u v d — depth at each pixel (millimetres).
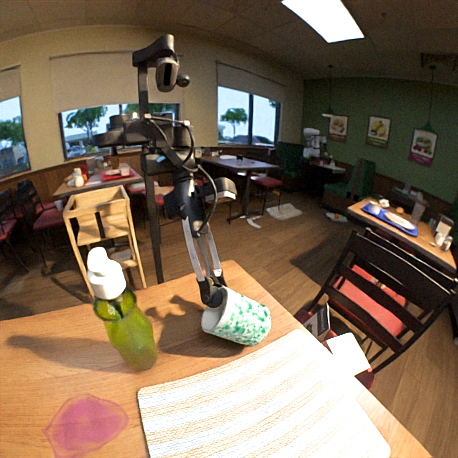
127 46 1626
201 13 1282
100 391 194
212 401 185
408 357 444
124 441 131
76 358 238
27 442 89
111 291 147
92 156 2198
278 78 2683
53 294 1219
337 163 2973
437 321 487
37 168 1910
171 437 140
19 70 1173
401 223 614
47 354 231
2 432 83
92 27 1295
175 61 399
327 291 494
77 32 1257
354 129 2347
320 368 195
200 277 287
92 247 1838
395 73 1049
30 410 134
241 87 2510
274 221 2277
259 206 2748
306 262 1500
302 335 259
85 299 1210
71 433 125
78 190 1235
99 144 503
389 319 405
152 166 296
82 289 1299
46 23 929
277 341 260
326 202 2612
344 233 1923
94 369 226
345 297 429
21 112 1513
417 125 1152
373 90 1635
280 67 2568
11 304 1049
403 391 303
